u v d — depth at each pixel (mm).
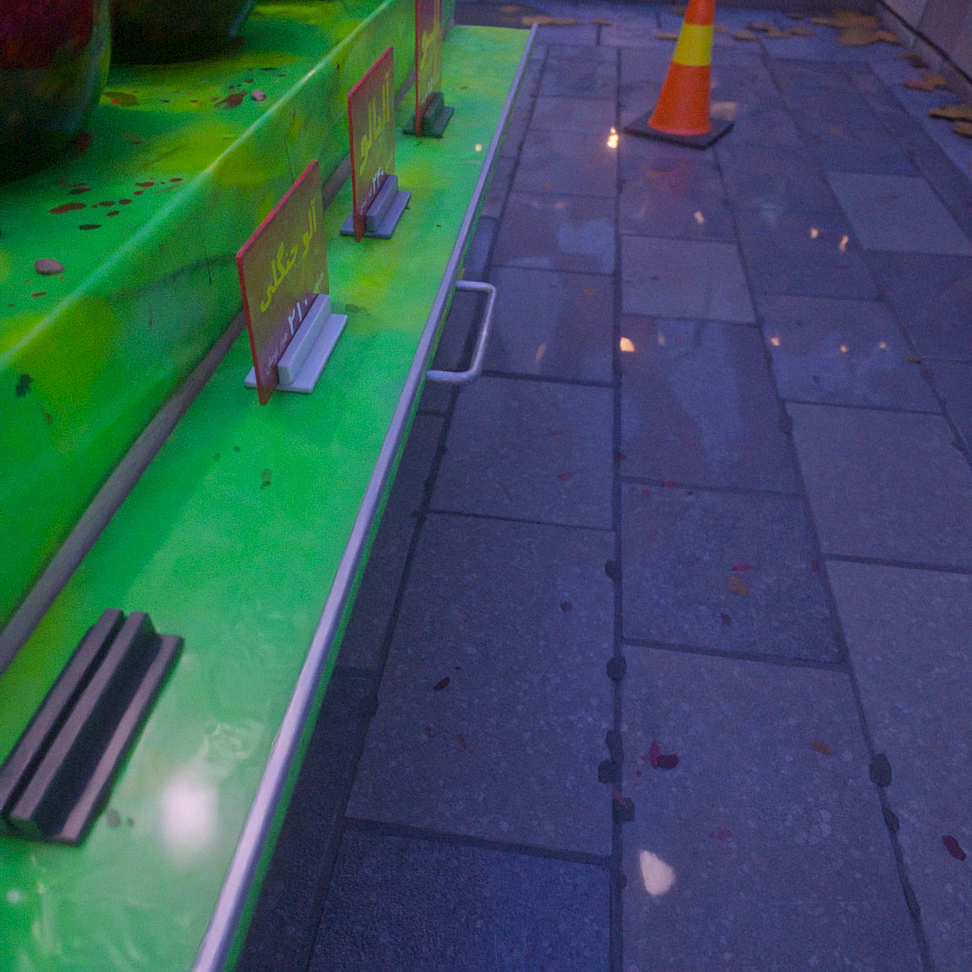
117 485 453
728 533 1134
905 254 1832
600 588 1051
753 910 754
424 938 729
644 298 1647
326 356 559
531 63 2997
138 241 443
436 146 899
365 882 764
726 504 1180
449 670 949
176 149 549
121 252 429
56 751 312
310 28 814
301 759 346
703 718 907
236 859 293
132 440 460
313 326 561
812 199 2065
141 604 395
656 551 1104
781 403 1381
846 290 1694
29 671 364
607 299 1640
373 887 761
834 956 726
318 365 549
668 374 1438
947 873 785
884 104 2700
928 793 847
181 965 277
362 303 627
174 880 298
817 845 802
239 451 486
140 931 285
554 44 3217
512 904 753
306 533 436
